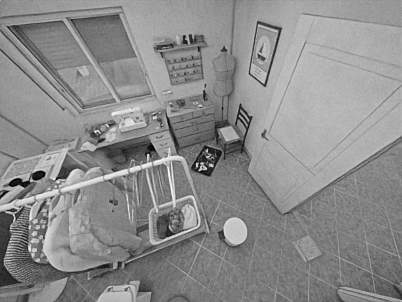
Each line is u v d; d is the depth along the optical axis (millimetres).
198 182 2342
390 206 1982
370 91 718
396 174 2286
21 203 610
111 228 844
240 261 1665
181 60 2027
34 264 653
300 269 1598
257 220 1939
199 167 2529
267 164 1813
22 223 662
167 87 2245
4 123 1821
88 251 680
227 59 1940
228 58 1940
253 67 1736
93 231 709
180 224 1534
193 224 1551
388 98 675
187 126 2440
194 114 2298
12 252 602
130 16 1542
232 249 1742
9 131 1849
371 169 2362
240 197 2152
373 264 1599
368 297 1185
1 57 1455
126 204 1114
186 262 1680
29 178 1592
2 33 1361
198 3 1645
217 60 1923
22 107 1819
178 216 1562
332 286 1500
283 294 1478
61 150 1863
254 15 1487
